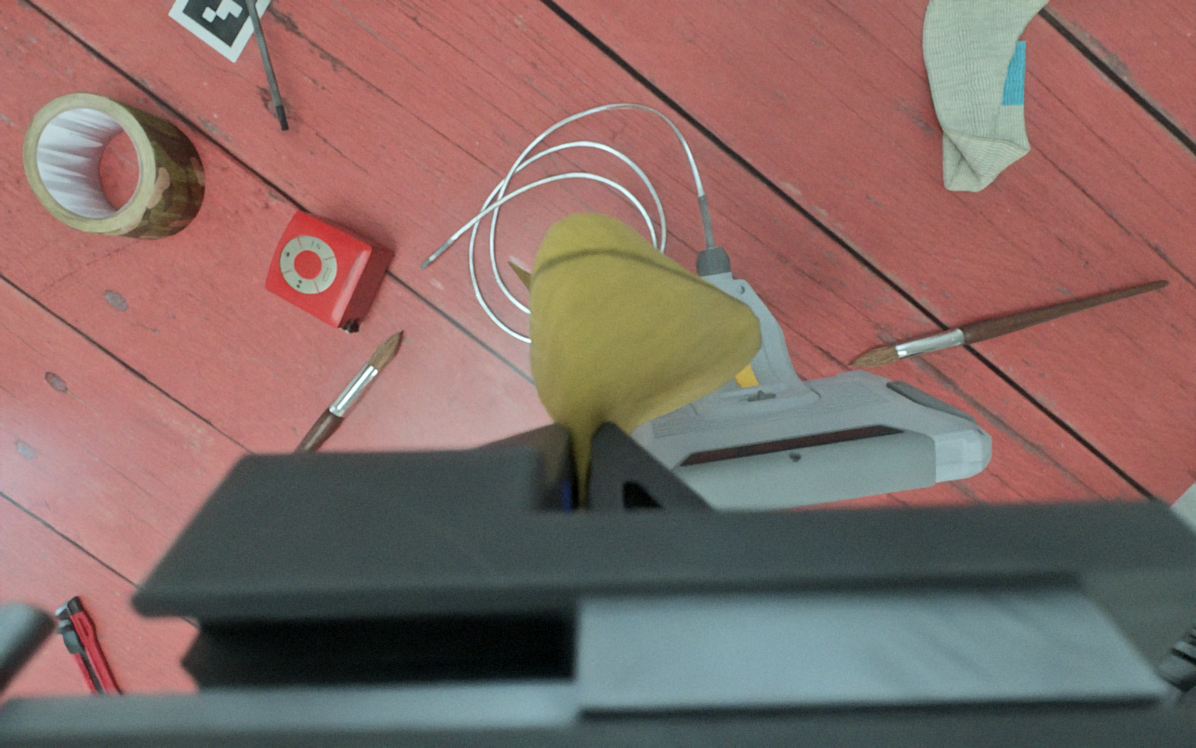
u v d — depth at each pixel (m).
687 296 0.125
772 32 0.437
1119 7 0.430
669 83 0.444
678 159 0.453
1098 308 0.464
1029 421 0.479
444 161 0.456
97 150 0.455
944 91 0.433
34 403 0.494
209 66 0.449
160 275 0.475
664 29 0.438
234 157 0.459
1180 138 0.443
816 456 0.218
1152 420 0.477
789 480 0.218
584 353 0.101
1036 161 0.447
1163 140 0.443
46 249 0.474
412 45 0.444
